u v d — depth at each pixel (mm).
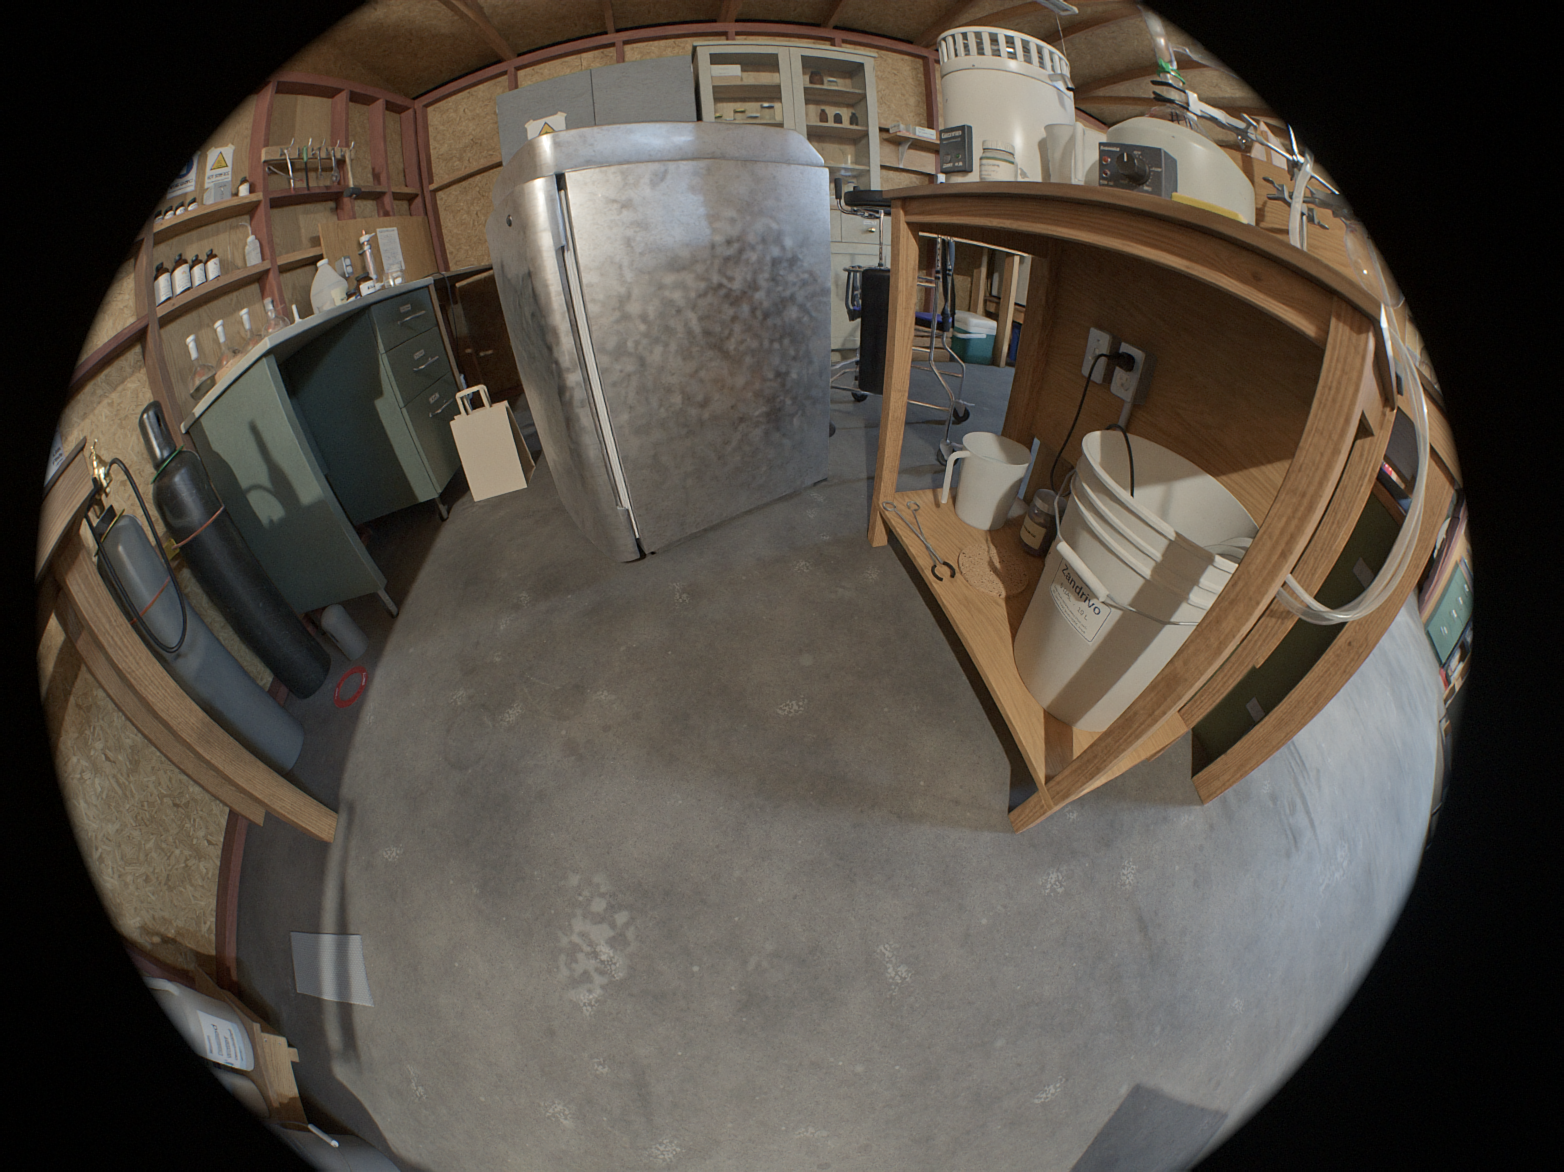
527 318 653
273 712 615
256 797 381
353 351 805
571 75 804
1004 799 609
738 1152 251
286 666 713
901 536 884
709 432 928
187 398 364
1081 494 432
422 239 1375
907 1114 276
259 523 651
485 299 1931
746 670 833
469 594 1039
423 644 921
